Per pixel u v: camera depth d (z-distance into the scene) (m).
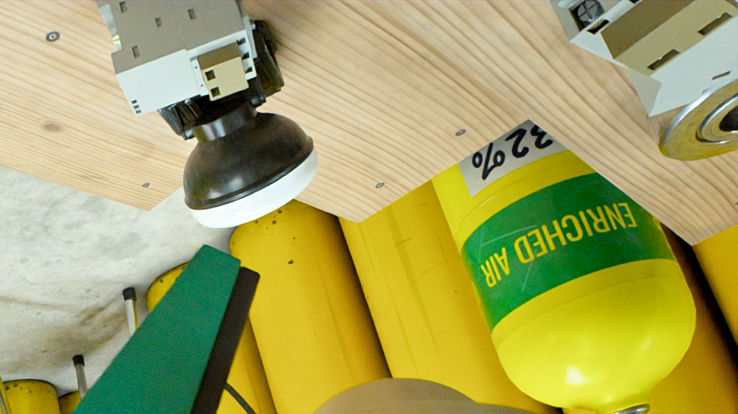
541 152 0.815
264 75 0.603
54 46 0.581
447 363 1.349
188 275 0.069
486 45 0.387
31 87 0.614
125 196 1.108
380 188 0.861
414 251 1.404
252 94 0.589
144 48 0.510
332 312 1.551
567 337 0.784
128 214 1.570
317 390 1.525
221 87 0.522
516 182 0.823
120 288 1.844
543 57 0.405
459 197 0.880
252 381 1.710
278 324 1.591
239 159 0.575
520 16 0.373
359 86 0.695
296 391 1.554
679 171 0.553
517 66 0.408
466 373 1.332
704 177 0.570
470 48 0.387
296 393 1.553
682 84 0.311
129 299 1.838
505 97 0.431
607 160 0.518
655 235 0.792
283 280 1.592
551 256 0.796
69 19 0.560
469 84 0.723
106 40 0.586
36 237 1.575
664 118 0.444
